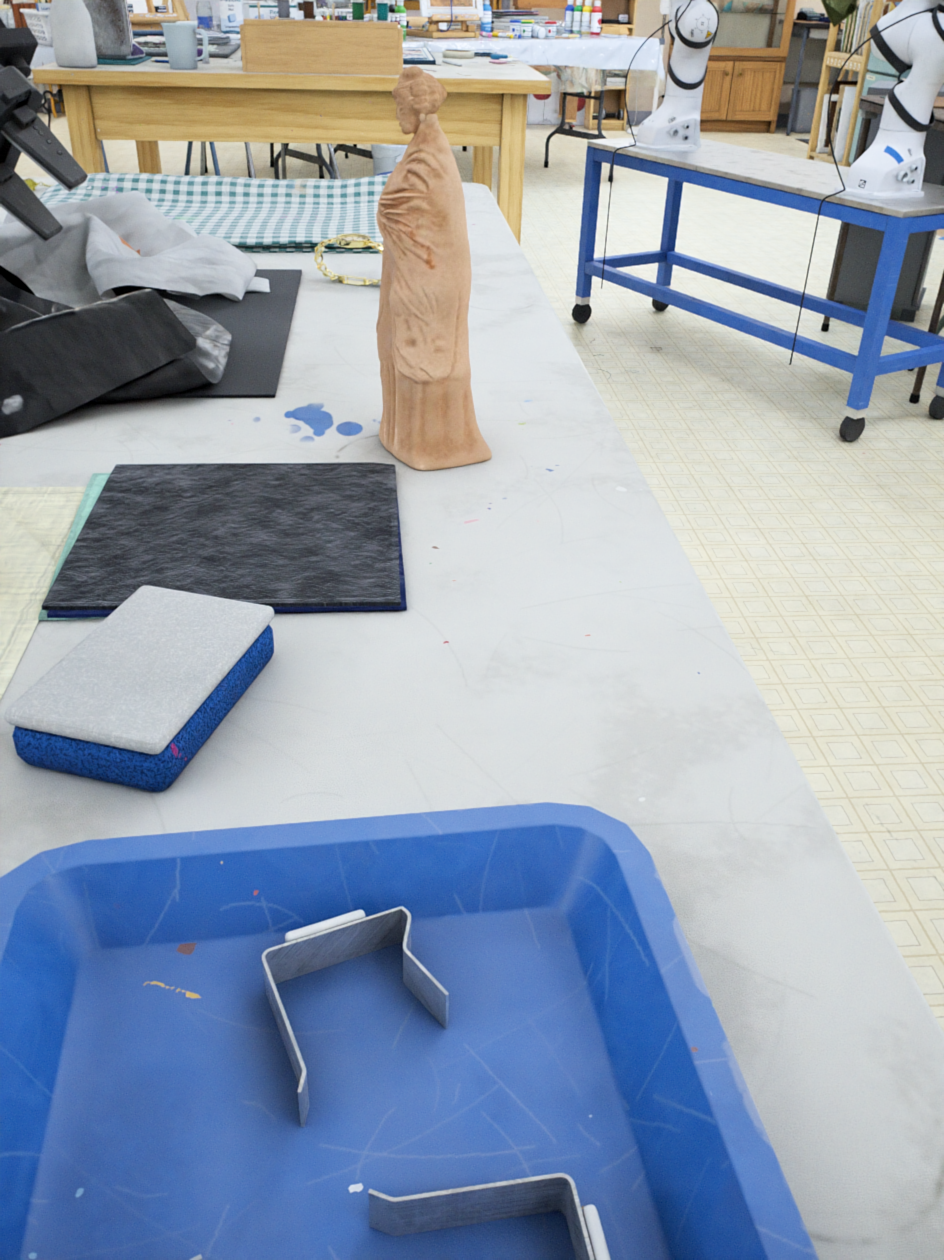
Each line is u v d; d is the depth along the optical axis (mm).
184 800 422
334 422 775
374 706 479
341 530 613
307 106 2541
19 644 513
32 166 6014
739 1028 337
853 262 3709
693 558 2178
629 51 5609
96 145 2543
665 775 443
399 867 364
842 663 1858
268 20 2432
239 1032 327
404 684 494
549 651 521
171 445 730
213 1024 329
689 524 2312
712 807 427
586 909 360
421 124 631
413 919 364
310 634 529
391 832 366
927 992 1258
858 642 1918
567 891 369
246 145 4554
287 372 867
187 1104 306
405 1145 297
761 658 1865
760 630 1945
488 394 834
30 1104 296
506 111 2572
